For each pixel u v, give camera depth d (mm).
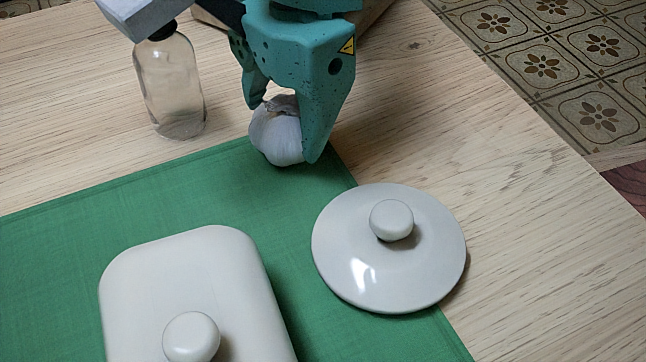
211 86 445
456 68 456
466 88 440
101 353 303
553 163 390
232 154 394
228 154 394
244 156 393
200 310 258
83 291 327
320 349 303
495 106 427
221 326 253
